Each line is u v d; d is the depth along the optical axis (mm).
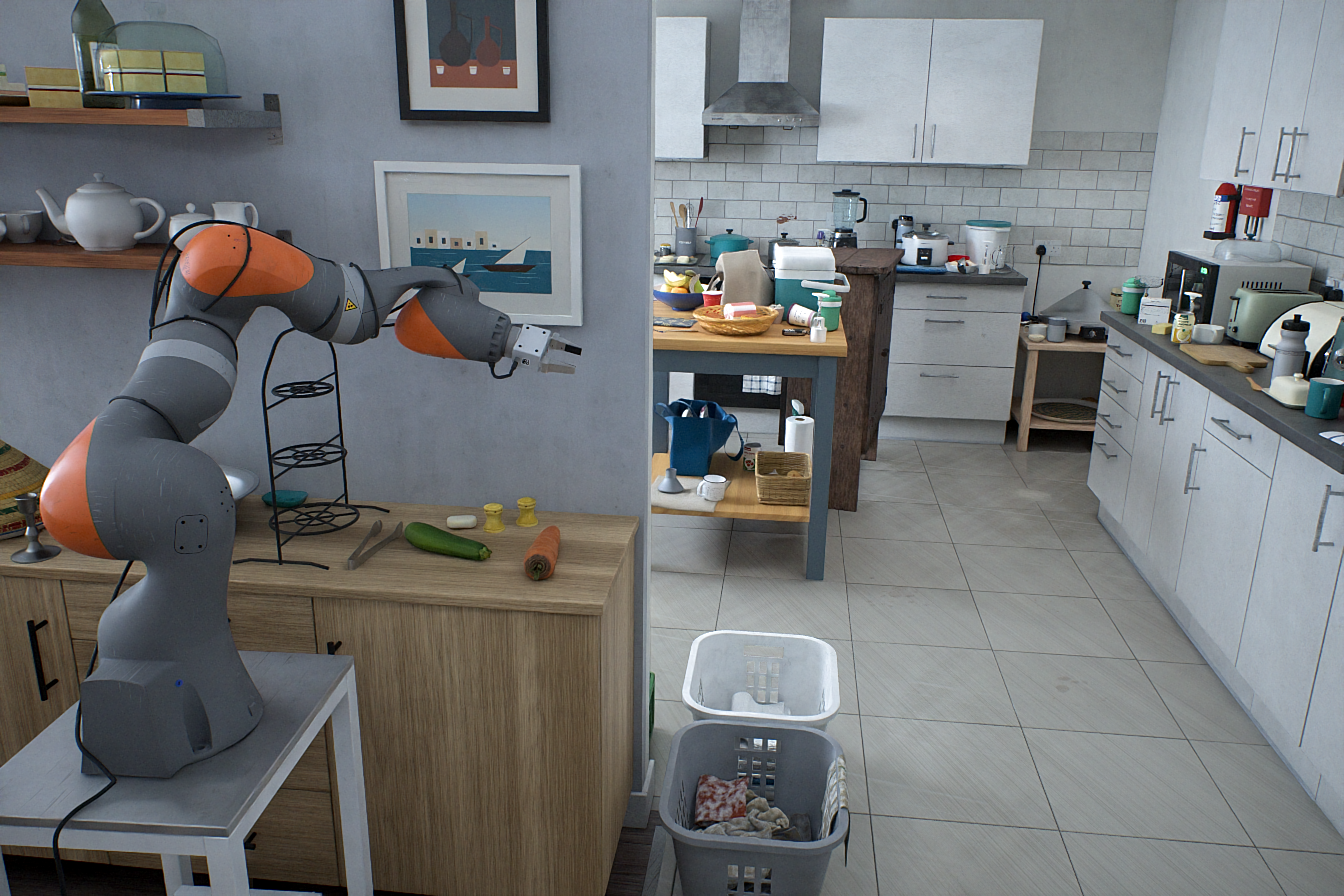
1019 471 5124
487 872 2051
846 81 5292
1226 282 3716
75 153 2164
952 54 5199
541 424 2222
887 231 5796
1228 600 3028
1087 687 3142
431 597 1872
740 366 3664
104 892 2245
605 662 1958
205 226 2041
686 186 5848
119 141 2145
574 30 1981
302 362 2242
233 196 2152
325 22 2029
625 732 2278
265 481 2336
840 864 2369
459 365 2204
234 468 2238
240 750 1489
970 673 3211
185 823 1333
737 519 4434
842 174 5734
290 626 1937
